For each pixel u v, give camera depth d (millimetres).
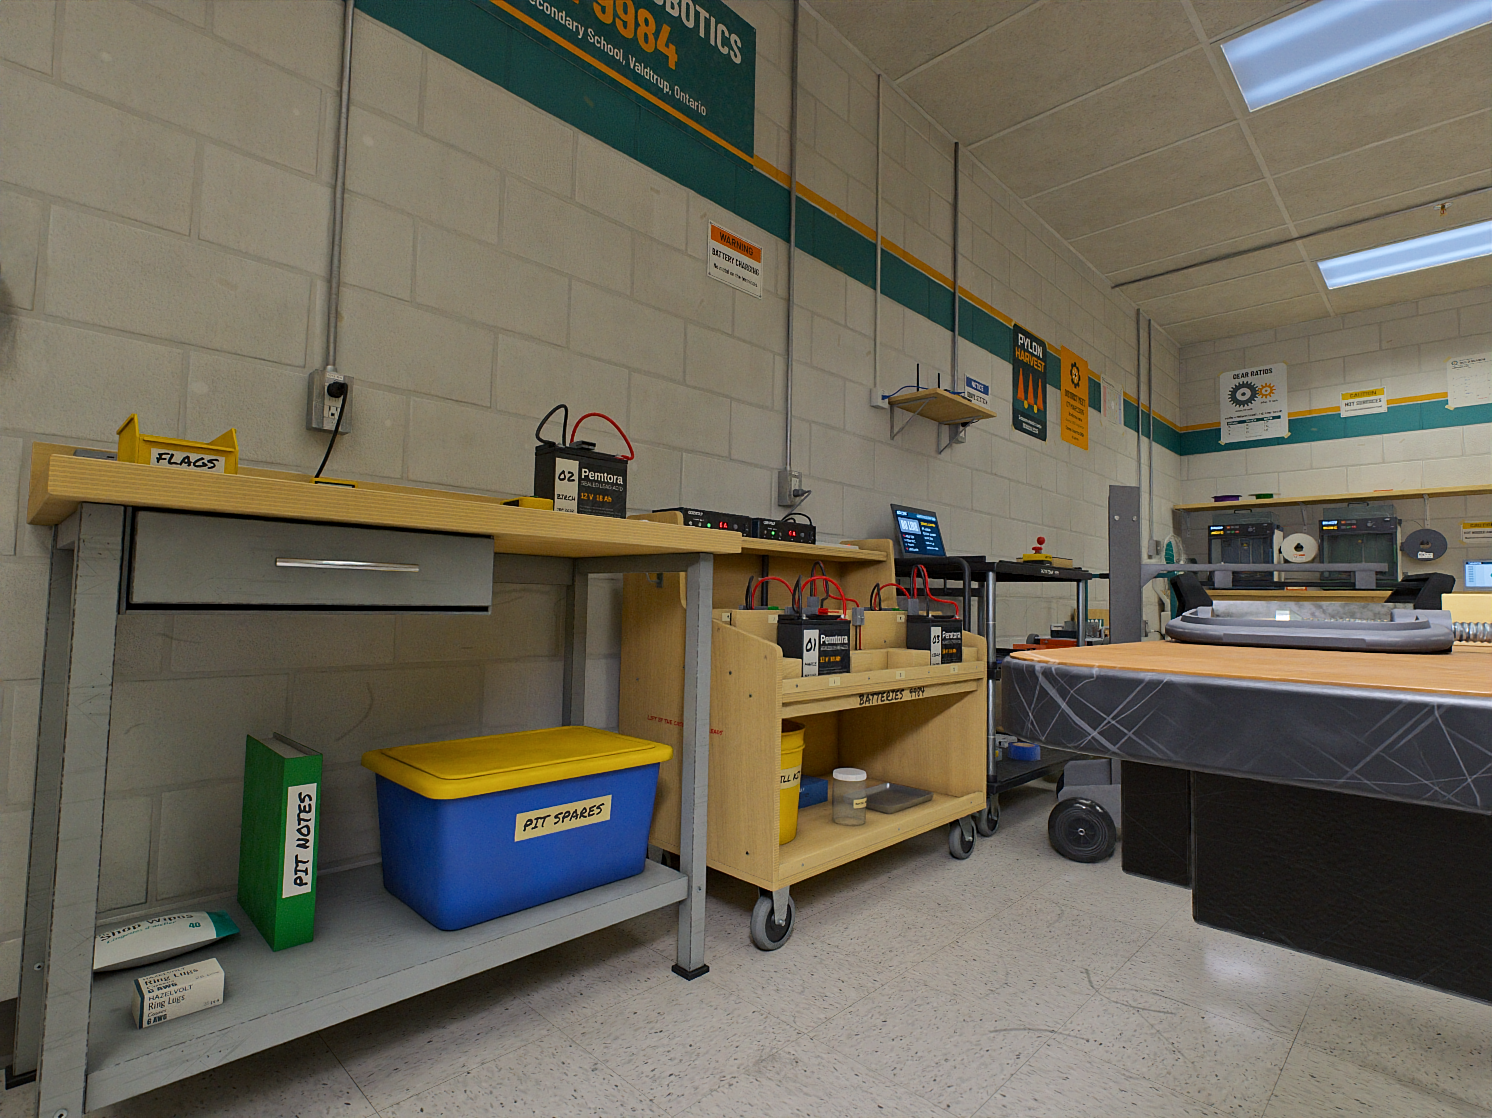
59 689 1176
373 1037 1270
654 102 2172
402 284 1646
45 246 1234
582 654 1866
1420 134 3336
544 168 1910
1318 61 2903
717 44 2363
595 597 1988
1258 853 230
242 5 1442
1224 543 5602
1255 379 5718
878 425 2963
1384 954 208
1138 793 283
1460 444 4901
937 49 2884
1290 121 3264
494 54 1818
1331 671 228
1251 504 5482
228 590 949
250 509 929
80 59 1270
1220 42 2804
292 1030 1000
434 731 1672
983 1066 1225
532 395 1869
